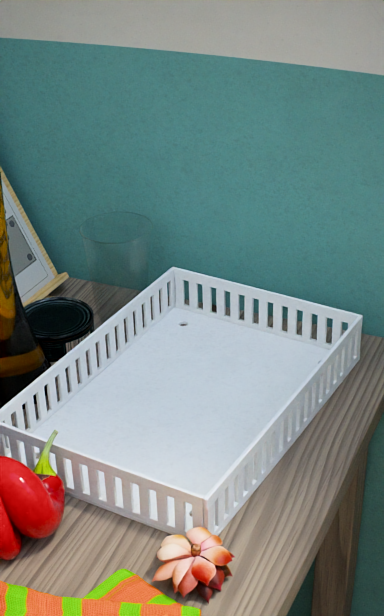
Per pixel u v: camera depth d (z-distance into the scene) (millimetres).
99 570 878
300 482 969
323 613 1326
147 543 905
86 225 1270
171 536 877
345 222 1129
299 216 1149
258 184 1150
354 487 1204
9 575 874
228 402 1073
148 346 1167
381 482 1280
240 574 869
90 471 930
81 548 902
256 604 838
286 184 1136
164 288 1202
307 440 1022
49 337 1134
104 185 1232
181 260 1240
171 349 1160
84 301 1262
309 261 1171
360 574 1369
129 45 1128
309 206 1138
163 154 1179
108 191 1234
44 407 1046
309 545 896
